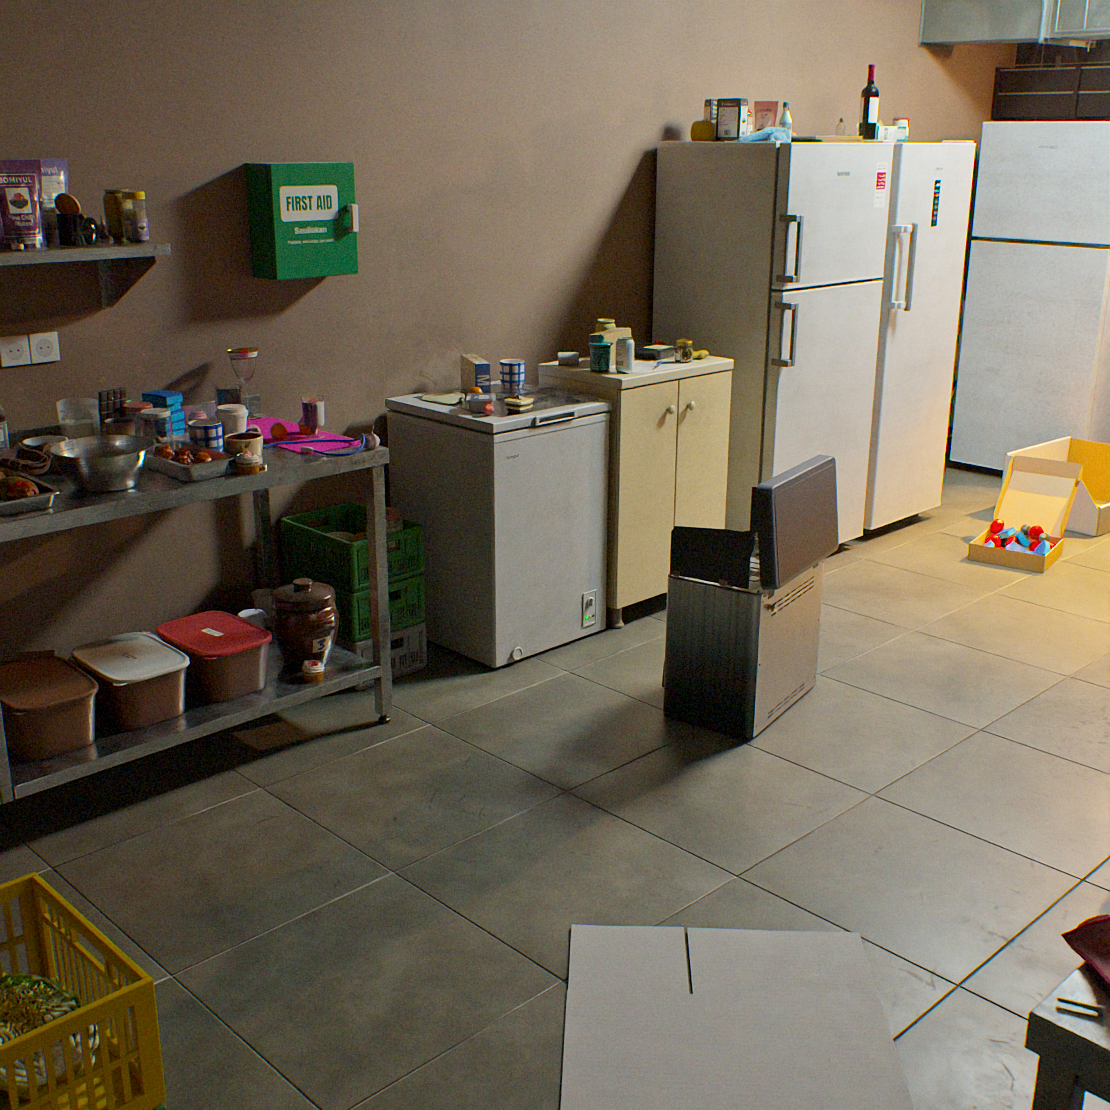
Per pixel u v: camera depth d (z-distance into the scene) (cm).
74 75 360.3
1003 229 663.4
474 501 428.5
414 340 464.1
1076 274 641.4
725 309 515.5
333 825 341.8
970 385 694.8
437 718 404.9
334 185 410.6
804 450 528.0
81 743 338.9
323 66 414.0
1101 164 621.6
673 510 483.6
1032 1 606.3
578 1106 242.2
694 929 296.0
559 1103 243.8
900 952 289.7
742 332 511.8
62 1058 188.3
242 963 284.5
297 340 430.0
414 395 458.0
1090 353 644.6
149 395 382.0
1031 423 674.6
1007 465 619.8
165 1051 257.0
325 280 432.4
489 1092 246.5
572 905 306.8
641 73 513.4
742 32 549.7
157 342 395.4
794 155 480.5
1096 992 137.4
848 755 382.2
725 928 298.1
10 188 329.3
